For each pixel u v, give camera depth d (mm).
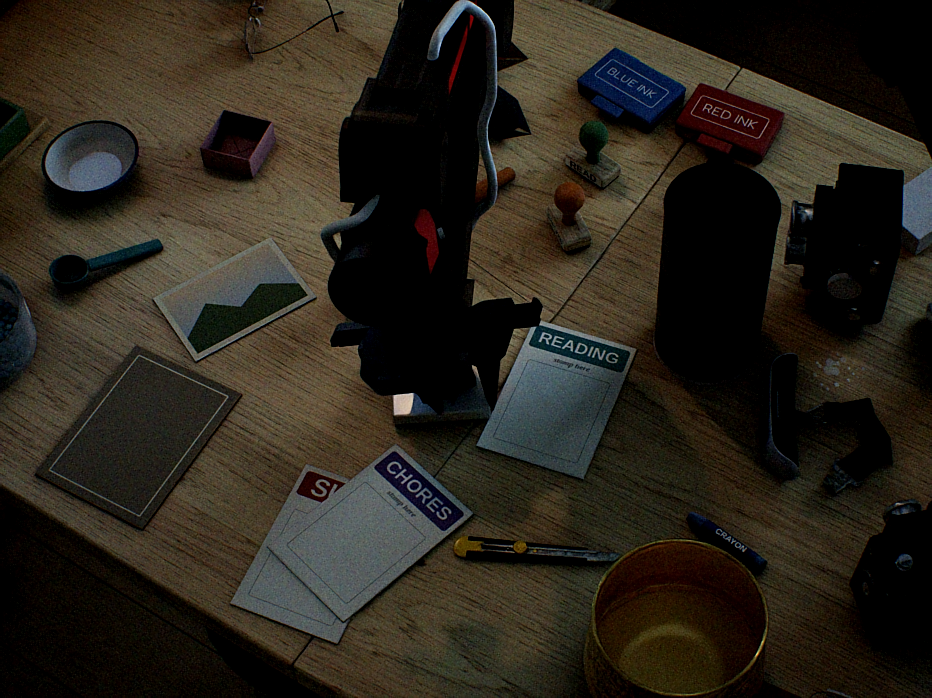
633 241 1666
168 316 1632
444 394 1534
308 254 1674
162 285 1659
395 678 1398
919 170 1707
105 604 2290
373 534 1476
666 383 1564
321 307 1634
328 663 1408
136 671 2228
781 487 1491
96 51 1865
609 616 1400
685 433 1530
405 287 1184
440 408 1369
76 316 1641
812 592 1427
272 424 1555
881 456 1493
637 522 1477
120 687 2214
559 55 1827
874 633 1374
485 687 1389
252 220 1704
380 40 1853
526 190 1712
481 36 1393
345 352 1601
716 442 1523
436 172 1203
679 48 1826
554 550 1457
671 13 2938
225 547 1480
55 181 1724
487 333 1292
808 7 2935
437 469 1520
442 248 1275
